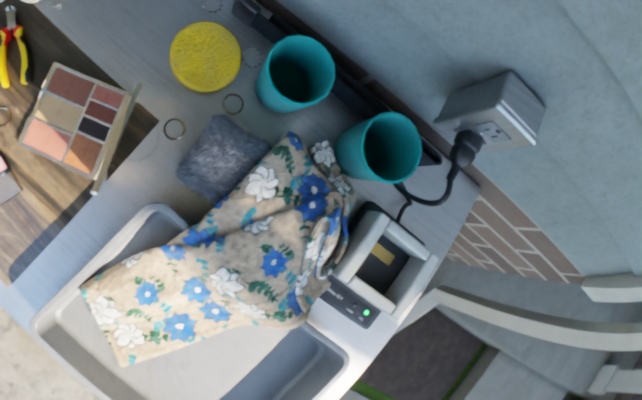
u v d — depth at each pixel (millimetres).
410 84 460
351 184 495
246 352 415
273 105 492
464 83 383
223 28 548
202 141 460
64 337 405
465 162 331
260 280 386
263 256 396
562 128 285
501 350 917
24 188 491
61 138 507
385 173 457
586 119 252
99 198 491
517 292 947
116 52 561
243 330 426
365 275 430
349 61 529
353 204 450
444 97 425
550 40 249
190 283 431
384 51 456
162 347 415
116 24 575
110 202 489
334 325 426
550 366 756
